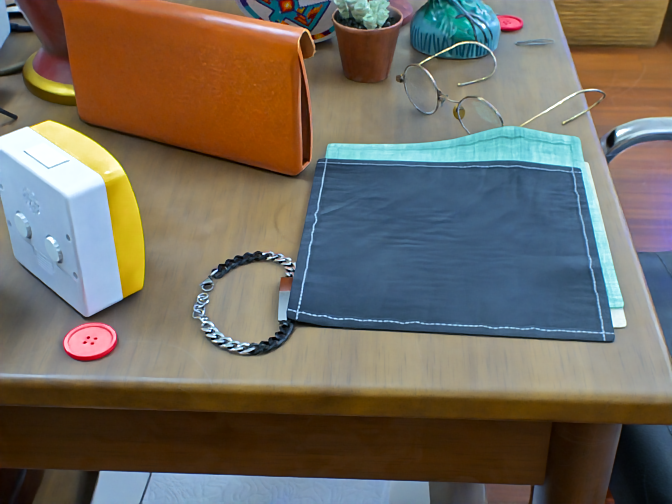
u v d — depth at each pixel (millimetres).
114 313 576
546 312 569
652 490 757
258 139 685
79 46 718
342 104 782
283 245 629
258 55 651
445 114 767
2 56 858
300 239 634
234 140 695
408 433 580
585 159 711
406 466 595
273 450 594
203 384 529
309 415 576
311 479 1063
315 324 563
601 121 2186
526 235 629
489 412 527
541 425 572
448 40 835
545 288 586
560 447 572
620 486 788
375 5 796
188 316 573
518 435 577
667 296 925
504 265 604
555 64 837
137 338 558
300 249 618
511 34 887
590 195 668
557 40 875
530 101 783
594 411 523
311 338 556
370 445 587
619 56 2452
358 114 768
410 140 735
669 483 753
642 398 519
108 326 561
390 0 908
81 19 704
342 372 534
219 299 585
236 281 599
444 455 589
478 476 597
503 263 605
